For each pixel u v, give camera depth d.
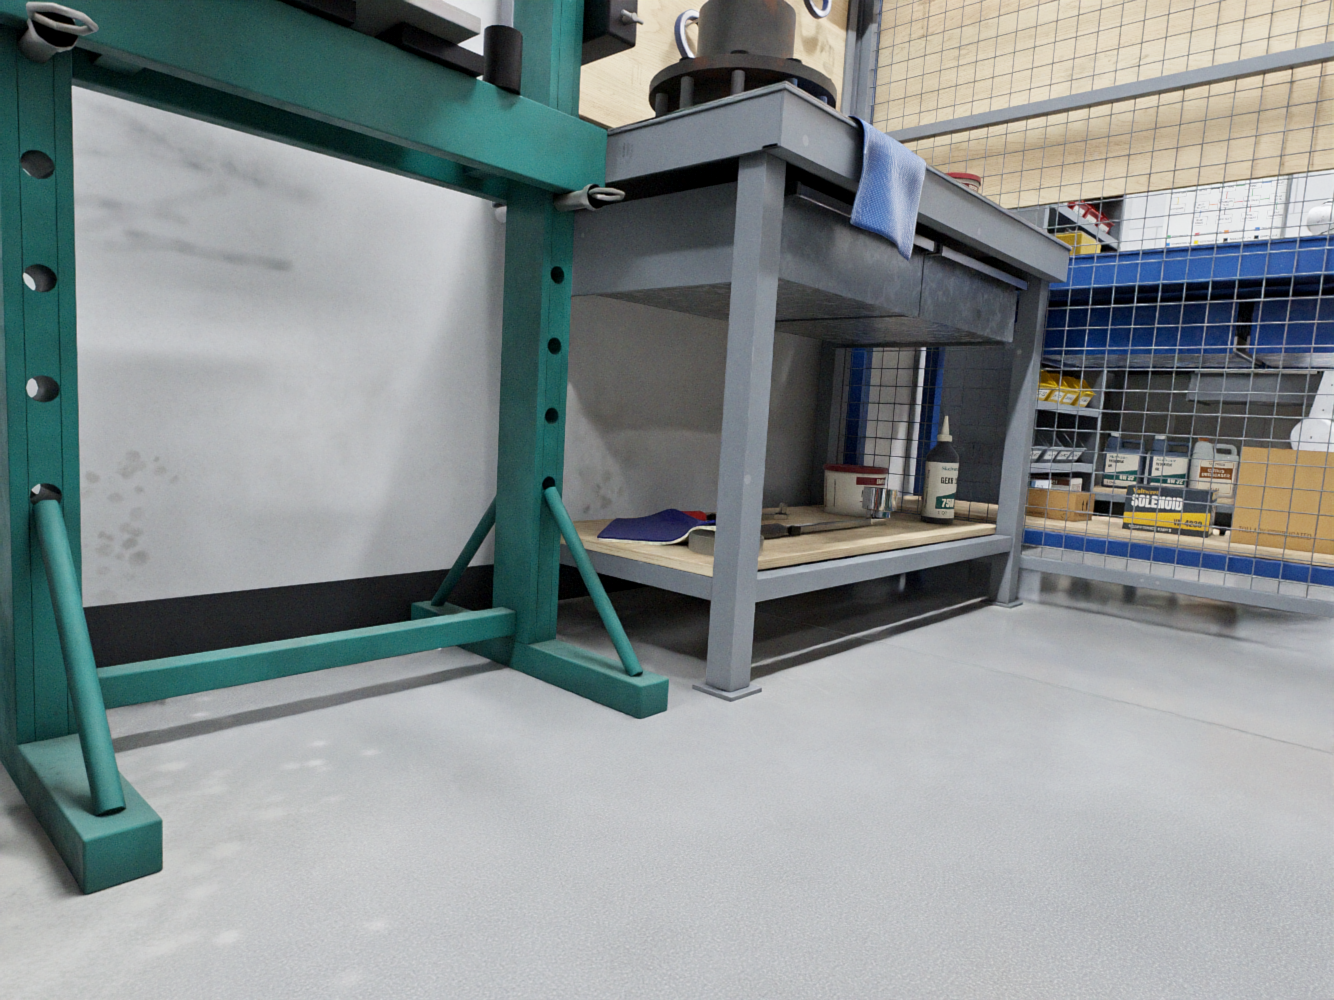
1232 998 0.661
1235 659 1.739
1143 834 0.931
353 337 1.494
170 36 0.869
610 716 1.199
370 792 0.923
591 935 0.693
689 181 1.658
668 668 1.445
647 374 2.046
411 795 0.921
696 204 1.414
